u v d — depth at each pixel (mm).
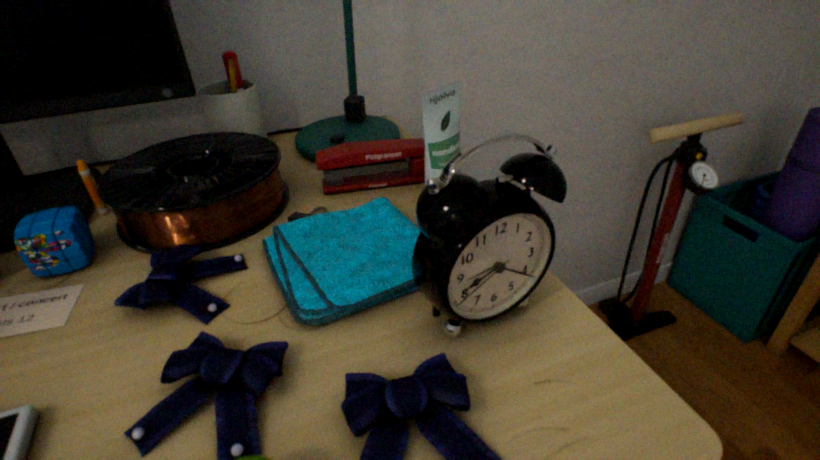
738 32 1090
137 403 340
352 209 513
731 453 1038
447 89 482
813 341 1195
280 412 329
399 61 839
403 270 430
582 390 334
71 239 453
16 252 508
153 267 448
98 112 713
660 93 1102
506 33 884
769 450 1040
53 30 483
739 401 1145
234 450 296
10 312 426
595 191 1199
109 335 398
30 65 492
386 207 509
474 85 917
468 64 889
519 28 888
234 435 310
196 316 407
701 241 1348
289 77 786
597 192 1203
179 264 440
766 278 1191
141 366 369
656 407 321
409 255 447
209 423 324
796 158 1084
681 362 1250
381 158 571
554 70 965
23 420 316
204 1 687
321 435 313
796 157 1084
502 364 357
